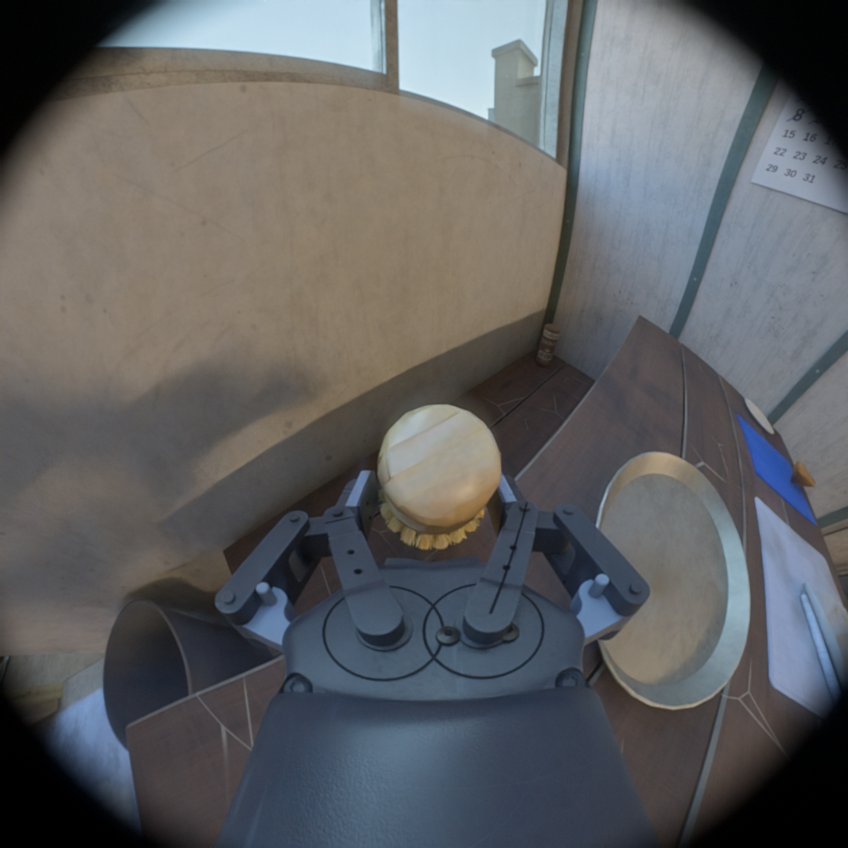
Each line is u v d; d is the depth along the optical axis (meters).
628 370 0.330
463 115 0.210
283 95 0.084
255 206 0.183
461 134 0.245
